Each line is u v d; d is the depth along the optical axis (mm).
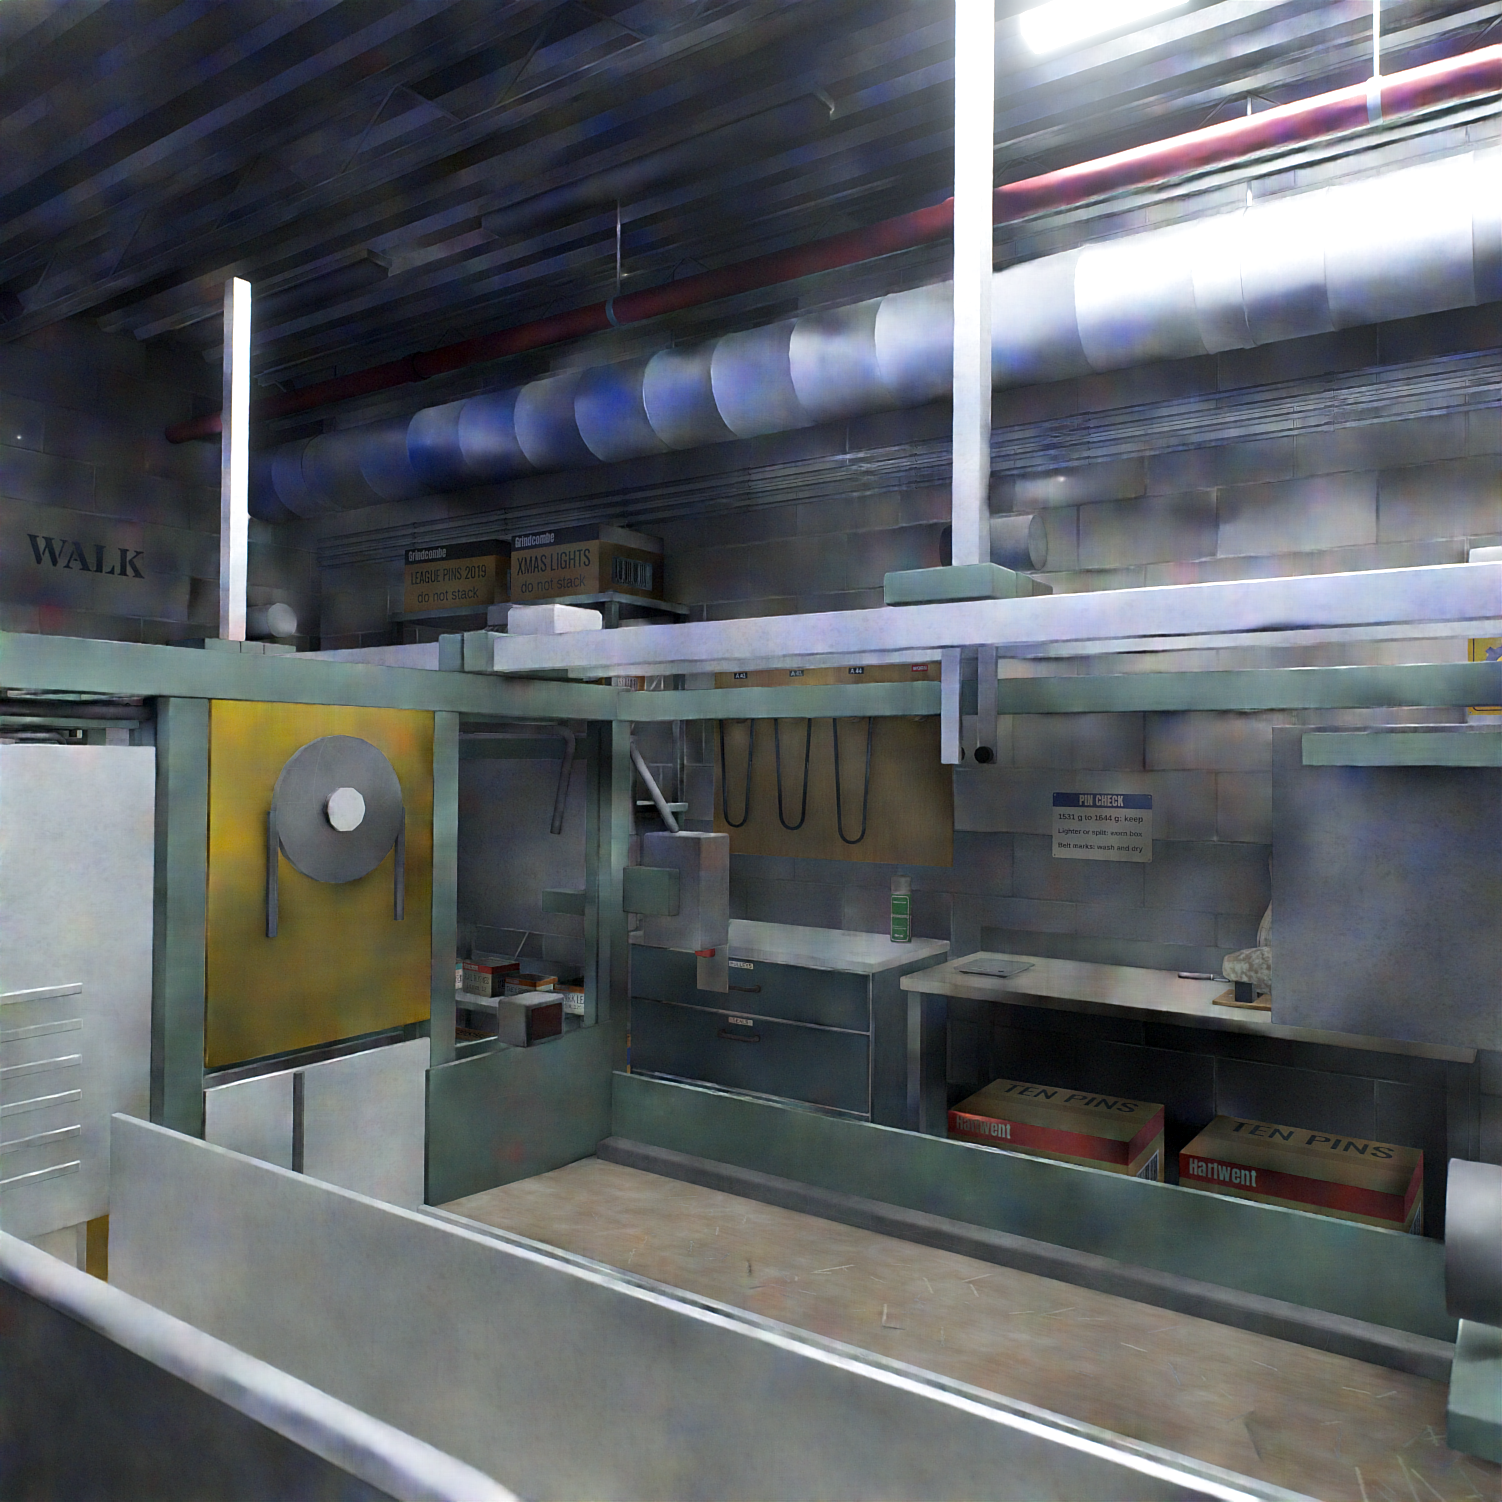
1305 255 2797
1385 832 1416
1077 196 2806
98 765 1332
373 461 4761
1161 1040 3408
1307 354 3216
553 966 4780
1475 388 2970
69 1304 714
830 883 4047
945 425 3828
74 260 4242
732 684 4275
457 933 5107
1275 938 1484
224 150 3384
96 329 4810
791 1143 1824
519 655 1753
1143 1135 3113
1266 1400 1225
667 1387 871
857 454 3984
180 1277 1242
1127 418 3492
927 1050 3668
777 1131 1839
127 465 4915
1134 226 3490
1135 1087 3448
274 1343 1146
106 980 1340
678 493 4416
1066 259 3161
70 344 4725
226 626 2328
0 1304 780
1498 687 1320
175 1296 1247
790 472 4166
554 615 1998
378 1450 554
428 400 5269
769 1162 1847
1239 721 3301
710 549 4361
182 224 3909
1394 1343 1319
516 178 3616
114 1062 1347
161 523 5035
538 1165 1882
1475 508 2988
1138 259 3023
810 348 3575
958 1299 1455
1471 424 2996
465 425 4443
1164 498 3428
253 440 5394
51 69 3064
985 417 1440
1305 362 3219
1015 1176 1618
